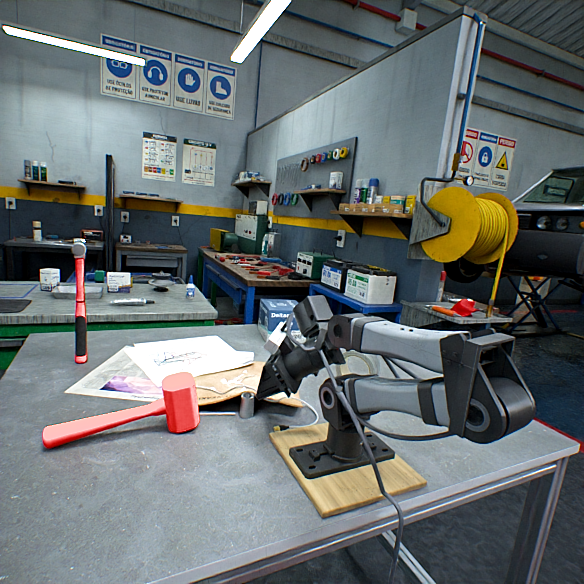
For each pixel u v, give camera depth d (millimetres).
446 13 5383
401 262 2027
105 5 3805
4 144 3722
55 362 955
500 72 6000
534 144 6646
